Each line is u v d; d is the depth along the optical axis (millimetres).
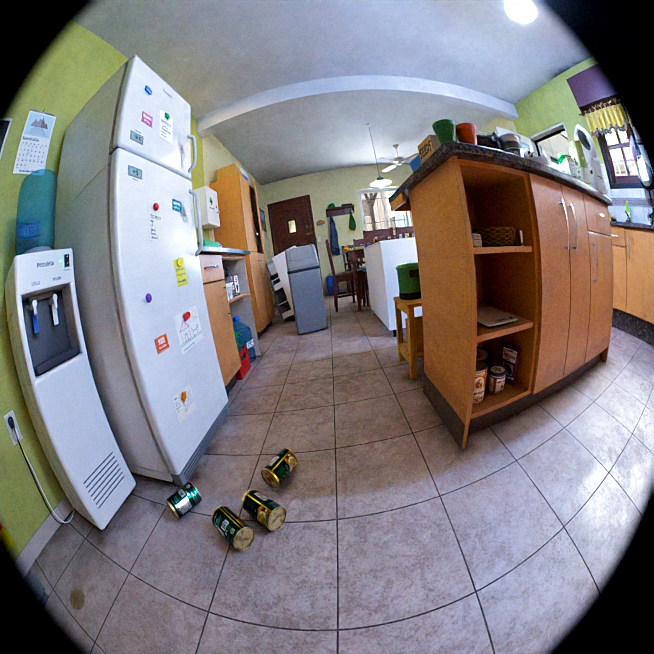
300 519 628
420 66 1590
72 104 401
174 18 584
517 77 1097
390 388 1284
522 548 284
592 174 403
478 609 215
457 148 489
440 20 824
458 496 551
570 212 497
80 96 433
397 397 1183
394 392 1235
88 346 650
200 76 1393
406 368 1461
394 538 501
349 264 3927
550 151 1849
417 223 944
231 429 1167
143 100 549
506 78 1229
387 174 4967
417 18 891
